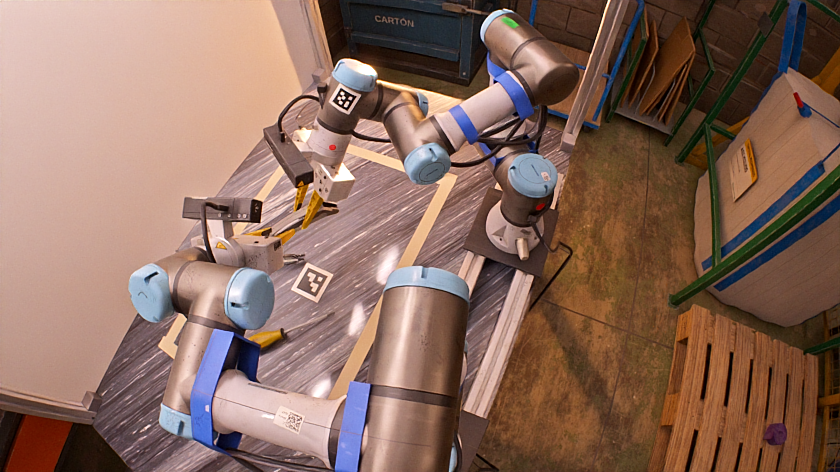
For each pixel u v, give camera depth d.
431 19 1.834
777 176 0.953
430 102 1.066
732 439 1.015
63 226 0.513
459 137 0.471
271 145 0.504
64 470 1.092
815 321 1.322
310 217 0.617
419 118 0.488
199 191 0.865
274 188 0.931
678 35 1.593
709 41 1.658
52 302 0.518
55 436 0.660
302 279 0.804
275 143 0.495
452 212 0.874
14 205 0.397
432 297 0.273
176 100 0.686
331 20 2.173
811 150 0.776
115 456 1.167
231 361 0.312
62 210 0.502
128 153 0.618
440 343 0.260
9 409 0.398
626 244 1.608
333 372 0.704
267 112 1.002
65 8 0.356
